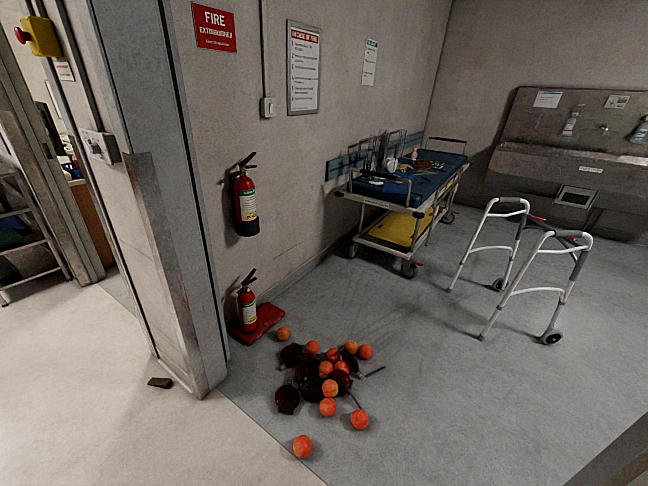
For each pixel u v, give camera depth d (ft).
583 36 9.040
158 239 3.127
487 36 10.356
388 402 4.745
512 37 9.988
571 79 9.561
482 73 10.851
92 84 2.611
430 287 7.542
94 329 5.862
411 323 6.360
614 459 1.815
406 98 9.902
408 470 3.912
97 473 3.748
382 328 6.195
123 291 6.929
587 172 8.936
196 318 3.981
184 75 3.575
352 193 7.009
